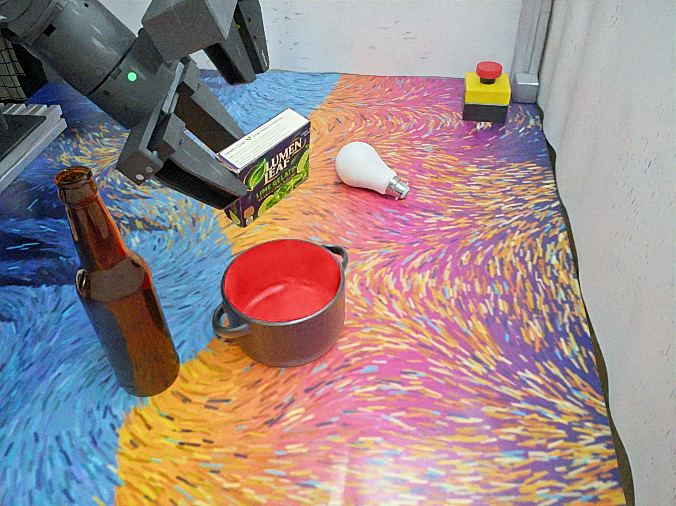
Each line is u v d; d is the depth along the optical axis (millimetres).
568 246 673
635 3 530
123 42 383
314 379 541
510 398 519
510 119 906
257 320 507
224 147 485
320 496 455
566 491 451
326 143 864
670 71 434
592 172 630
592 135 641
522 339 570
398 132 883
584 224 644
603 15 610
